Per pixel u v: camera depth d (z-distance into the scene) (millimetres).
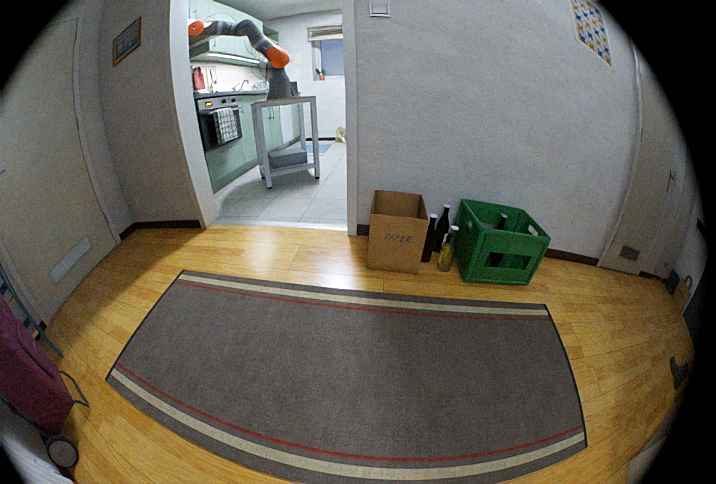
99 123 870
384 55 651
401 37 581
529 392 488
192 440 447
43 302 636
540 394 469
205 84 1858
